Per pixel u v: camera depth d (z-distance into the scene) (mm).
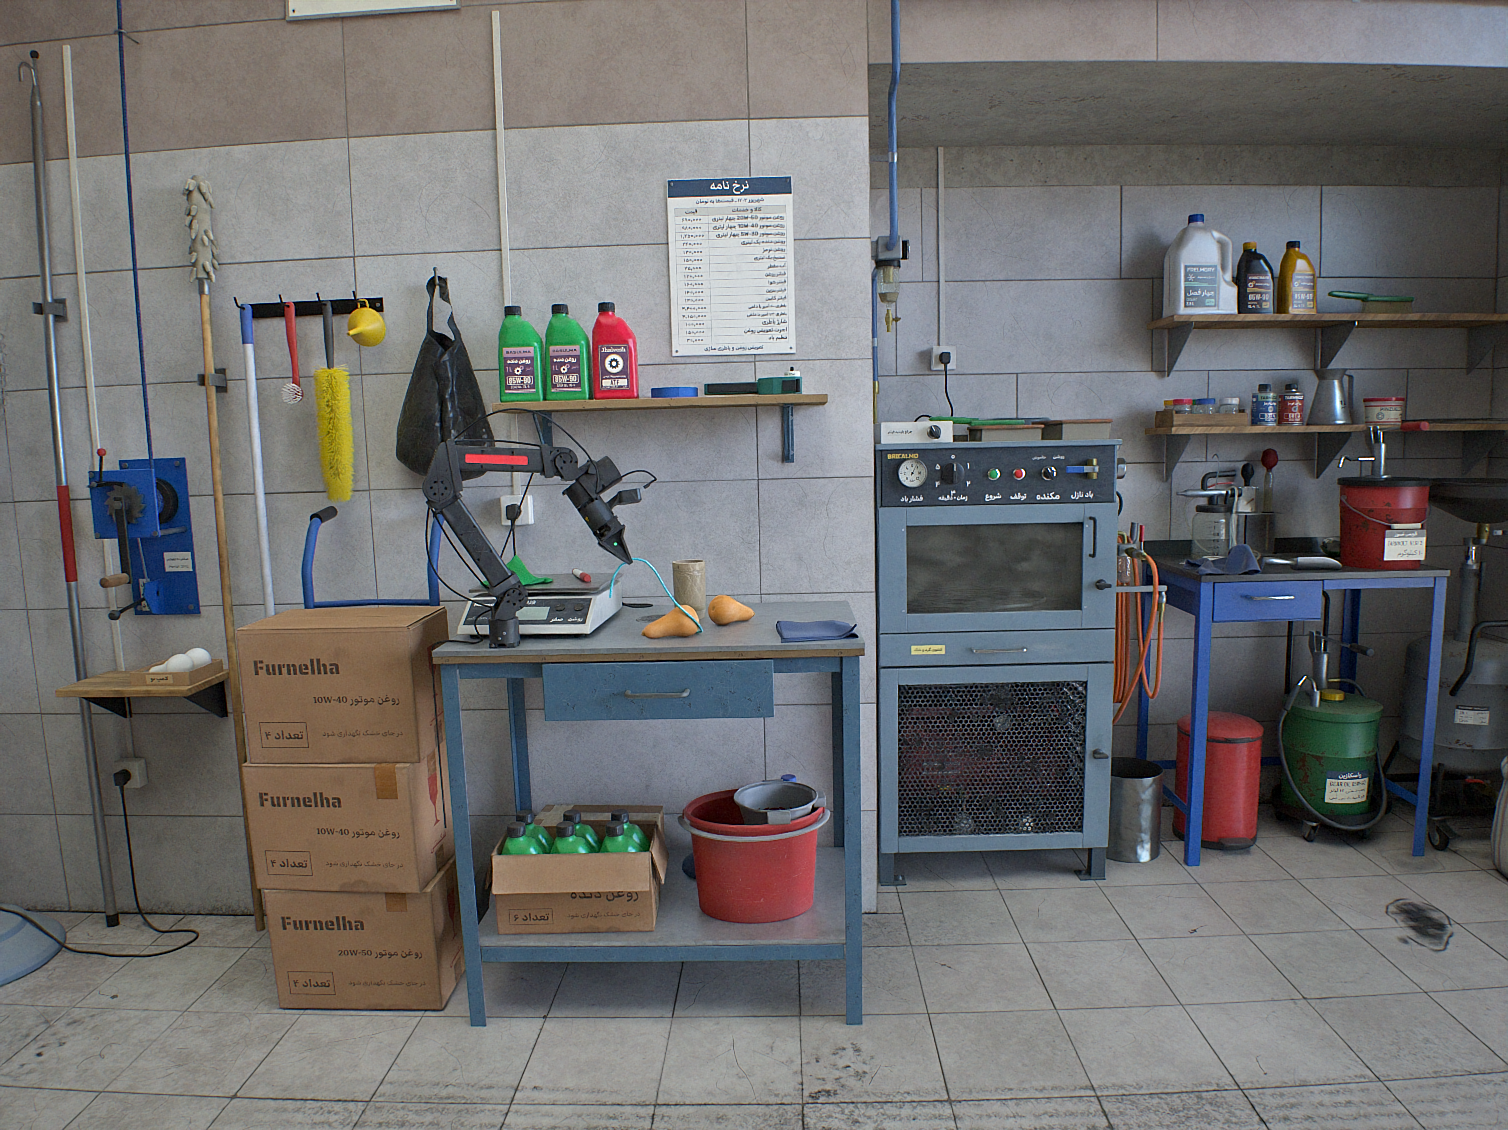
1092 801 2692
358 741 2076
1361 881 2649
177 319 2407
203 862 2606
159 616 2513
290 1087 1891
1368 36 2264
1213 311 2867
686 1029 2086
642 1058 1987
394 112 2330
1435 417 3068
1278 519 3123
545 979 2296
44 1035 2047
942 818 2941
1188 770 2794
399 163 2347
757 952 2072
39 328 2415
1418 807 2766
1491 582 3081
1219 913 2513
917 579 3072
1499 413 3021
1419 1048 1902
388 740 2074
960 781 2900
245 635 2046
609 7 2289
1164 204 2995
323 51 2312
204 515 2474
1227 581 2678
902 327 3062
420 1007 2159
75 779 2580
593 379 2300
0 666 2541
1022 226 3013
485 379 2416
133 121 2340
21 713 2559
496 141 2336
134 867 2612
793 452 2420
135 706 2549
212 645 2521
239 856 2601
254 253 2381
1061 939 2419
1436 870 2689
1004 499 2586
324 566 2487
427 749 2126
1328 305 3028
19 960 2294
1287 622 3169
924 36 2285
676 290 2373
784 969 2322
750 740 2530
